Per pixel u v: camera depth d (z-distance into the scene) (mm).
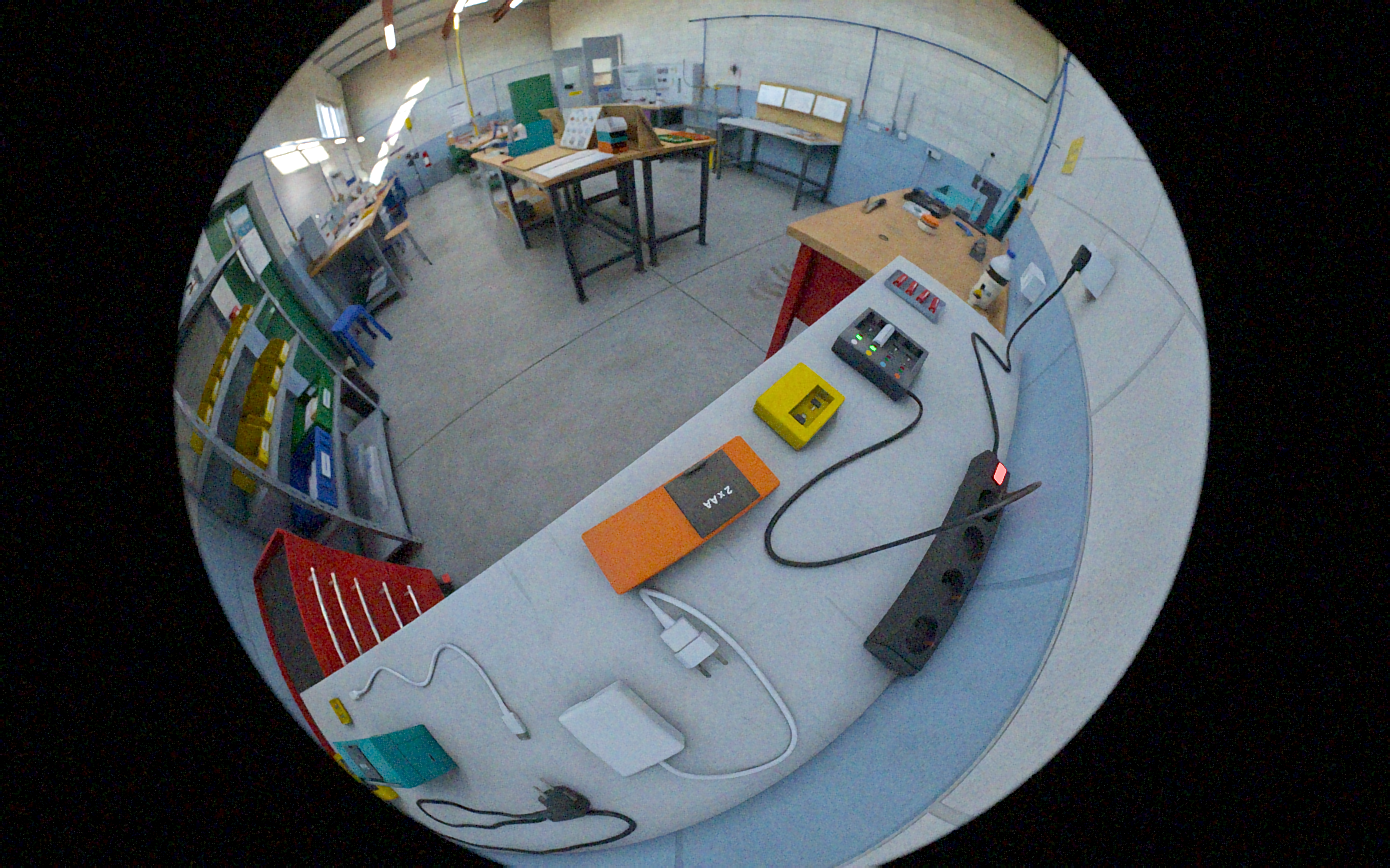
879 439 318
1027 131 785
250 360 407
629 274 2099
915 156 1897
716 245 2328
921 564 236
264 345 543
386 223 2061
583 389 1574
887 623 200
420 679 146
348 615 332
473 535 1137
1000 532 215
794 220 2671
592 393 1562
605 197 2513
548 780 106
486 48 2649
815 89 2057
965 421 331
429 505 1183
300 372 990
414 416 1450
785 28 1568
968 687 94
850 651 200
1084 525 96
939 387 360
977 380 370
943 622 172
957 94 1076
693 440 317
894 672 179
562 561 247
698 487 258
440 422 1439
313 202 1069
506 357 1688
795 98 2258
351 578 442
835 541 260
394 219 3188
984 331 437
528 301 1959
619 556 227
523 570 238
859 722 148
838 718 159
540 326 1823
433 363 1668
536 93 4295
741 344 1754
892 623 194
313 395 857
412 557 1023
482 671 172
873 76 1526
